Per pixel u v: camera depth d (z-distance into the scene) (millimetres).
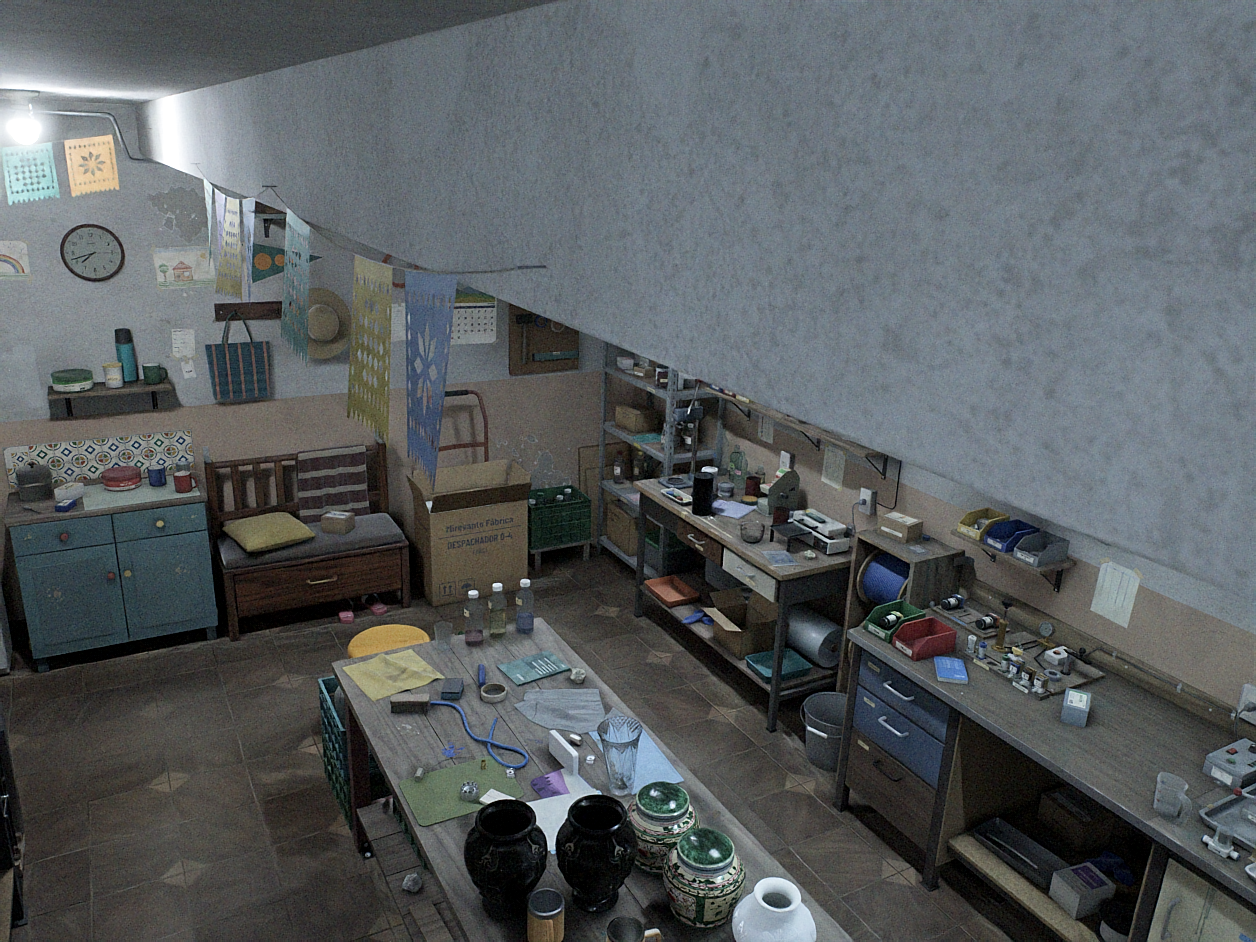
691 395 5234
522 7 695
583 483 6244
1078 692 3157
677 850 2282
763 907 2141
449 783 2749
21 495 4565
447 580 5409
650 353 602
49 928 3164
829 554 4325
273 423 5233
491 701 3154
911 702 3436
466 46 805
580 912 2311
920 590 3898
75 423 4765
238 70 1566
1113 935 2964
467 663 3388
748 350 512
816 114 443
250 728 4263
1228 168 288
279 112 1528
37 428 4691
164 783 3884
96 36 1058
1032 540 3560
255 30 928
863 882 3503
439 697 3175
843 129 429
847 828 3779
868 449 4199
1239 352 292
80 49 1253
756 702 4617
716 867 2230
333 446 5433
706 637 4795
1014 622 3757
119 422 4860
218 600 5376
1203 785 2811
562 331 5892
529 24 695
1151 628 3298
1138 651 3351
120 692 4495
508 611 5413
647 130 572
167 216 4691
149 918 3219
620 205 612
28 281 4490
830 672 4518
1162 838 2607
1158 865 2659
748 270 503
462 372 5677
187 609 4838
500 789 2732
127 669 4687
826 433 4414
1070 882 3100
